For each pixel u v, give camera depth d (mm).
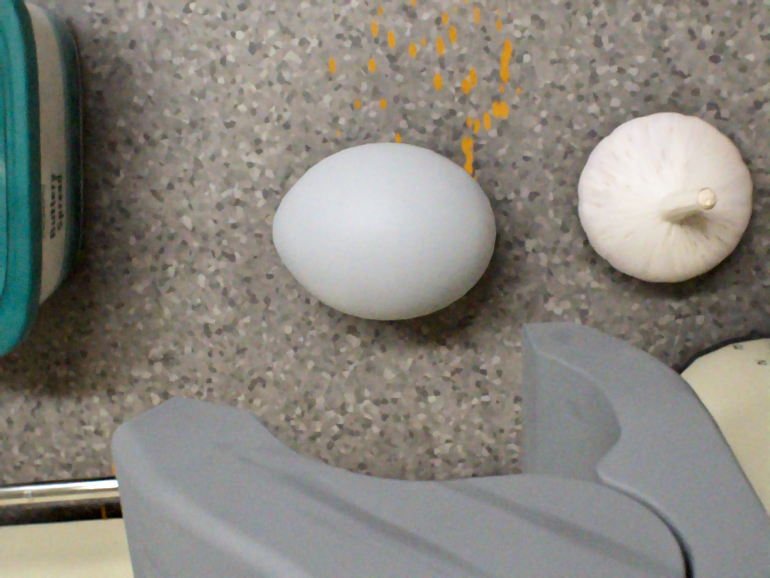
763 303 419
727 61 403
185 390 463
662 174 377
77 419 474
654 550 167
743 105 406
